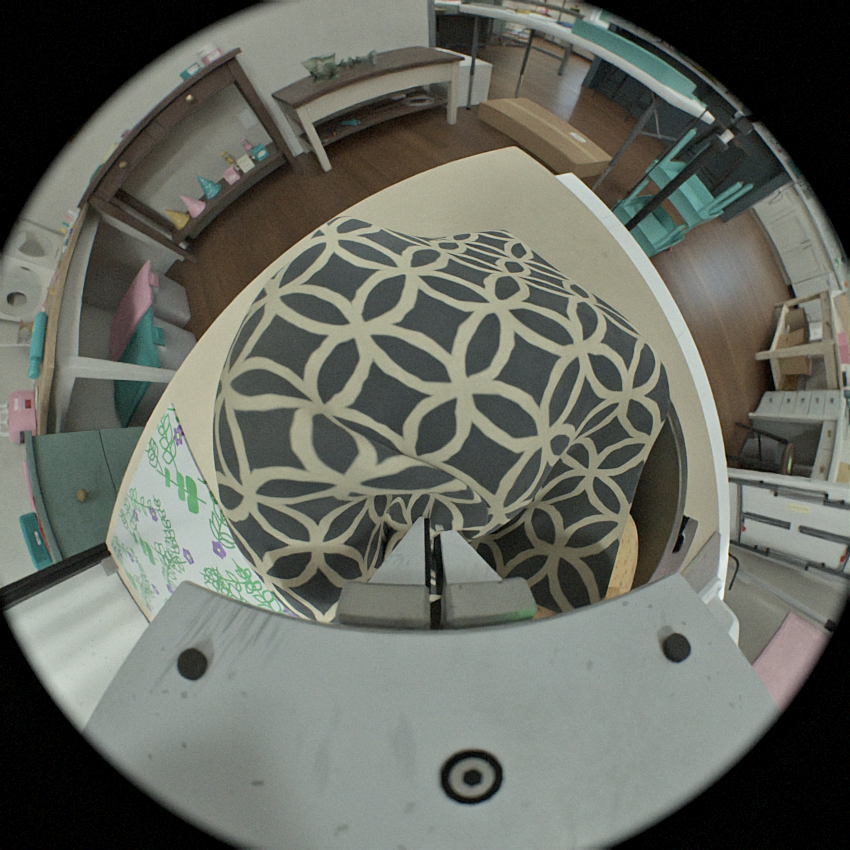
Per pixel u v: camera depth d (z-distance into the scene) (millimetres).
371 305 65
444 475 61
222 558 150
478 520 80
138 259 603
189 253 744
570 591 66
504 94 638
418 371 67
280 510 62
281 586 72
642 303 124
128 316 561
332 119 590
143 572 166
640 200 598
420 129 722
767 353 576
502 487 73
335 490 55
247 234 811
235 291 837
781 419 462
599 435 91
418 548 71
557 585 71
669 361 126
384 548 112
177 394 144
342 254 67
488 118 656
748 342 701
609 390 73
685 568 137
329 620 76
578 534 80
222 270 830
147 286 546
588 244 122
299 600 73
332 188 780
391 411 71
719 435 129
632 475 86
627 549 72
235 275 830
